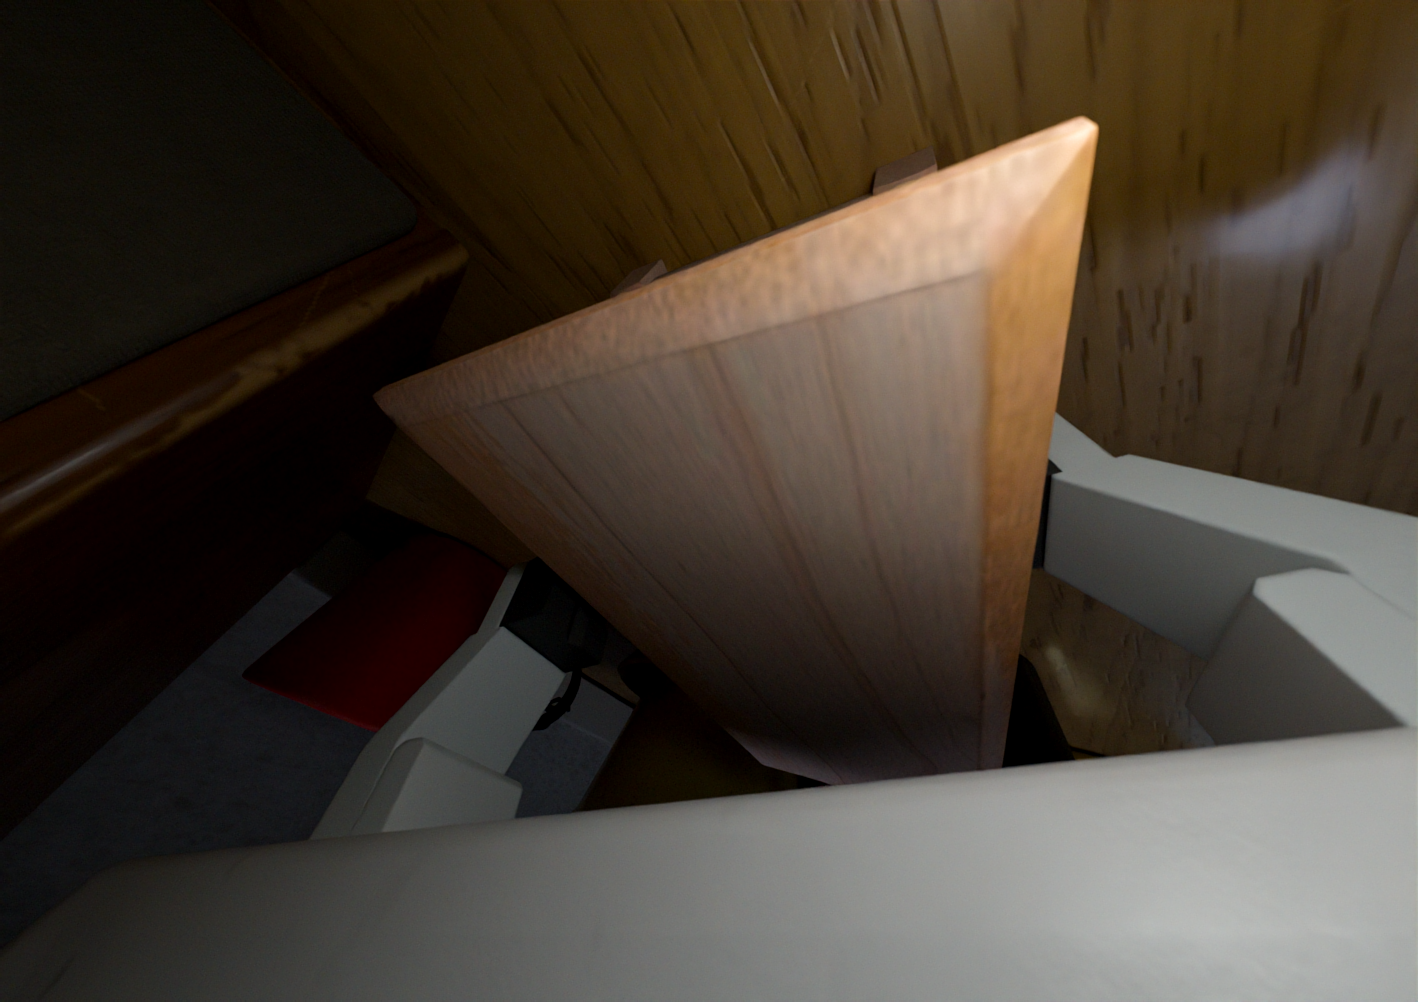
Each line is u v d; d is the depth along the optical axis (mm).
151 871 51
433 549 241
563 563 66
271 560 159
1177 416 80
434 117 82
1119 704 159
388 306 82
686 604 62
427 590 224
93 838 214
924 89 60
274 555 157
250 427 72
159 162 58
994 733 64
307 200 69
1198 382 75
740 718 102
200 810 240
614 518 50
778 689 78
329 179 72
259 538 125
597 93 72
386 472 212
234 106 66
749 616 59
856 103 63
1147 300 69
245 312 65
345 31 76
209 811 243
